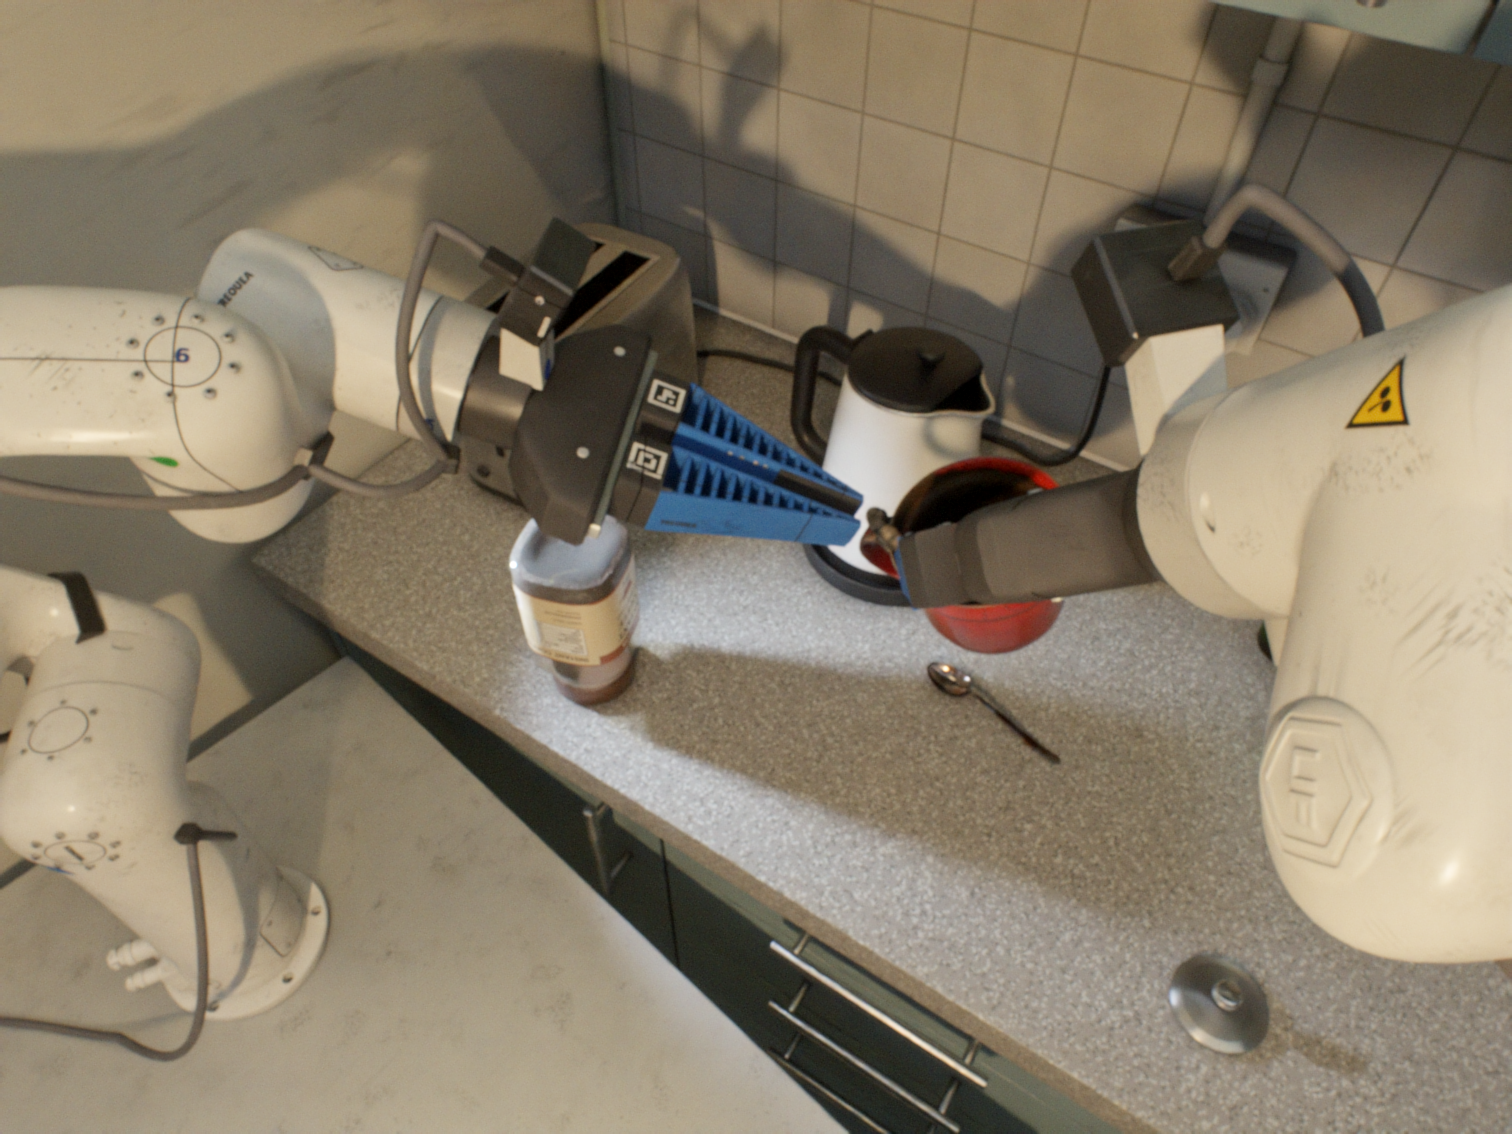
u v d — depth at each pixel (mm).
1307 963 752
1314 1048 712
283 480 469
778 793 841
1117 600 986
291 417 451
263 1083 760
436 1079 763
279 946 790
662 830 842
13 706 886
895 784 848
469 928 841
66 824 581
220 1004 788
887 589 963
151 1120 743
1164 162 886
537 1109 750
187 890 680
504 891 863
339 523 1045
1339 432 242
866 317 1178
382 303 495
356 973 815
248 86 833
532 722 885
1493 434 206
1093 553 361
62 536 859
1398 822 208
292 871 862
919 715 895
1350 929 221
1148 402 356
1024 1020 722
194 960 739
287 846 888
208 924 713
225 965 755
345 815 908
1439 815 202
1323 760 223
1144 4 818
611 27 1122
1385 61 753
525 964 822
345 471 1098
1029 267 1021
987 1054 859
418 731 968
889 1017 827
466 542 1029
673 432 553
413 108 978
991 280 1055
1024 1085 856
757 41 1033
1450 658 207
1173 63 833
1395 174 795
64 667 630
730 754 866
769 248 1194
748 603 979
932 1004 755
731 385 1204
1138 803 839
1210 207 881
